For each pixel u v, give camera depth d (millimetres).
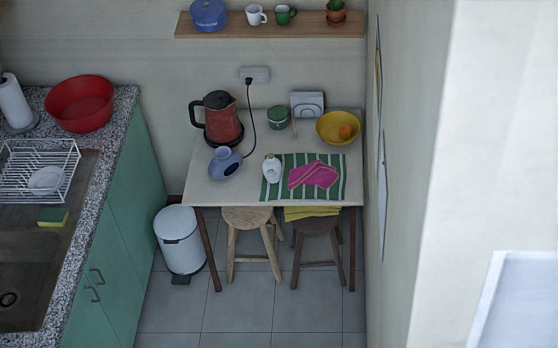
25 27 2714
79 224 2390
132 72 2887
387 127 1554
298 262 3086
